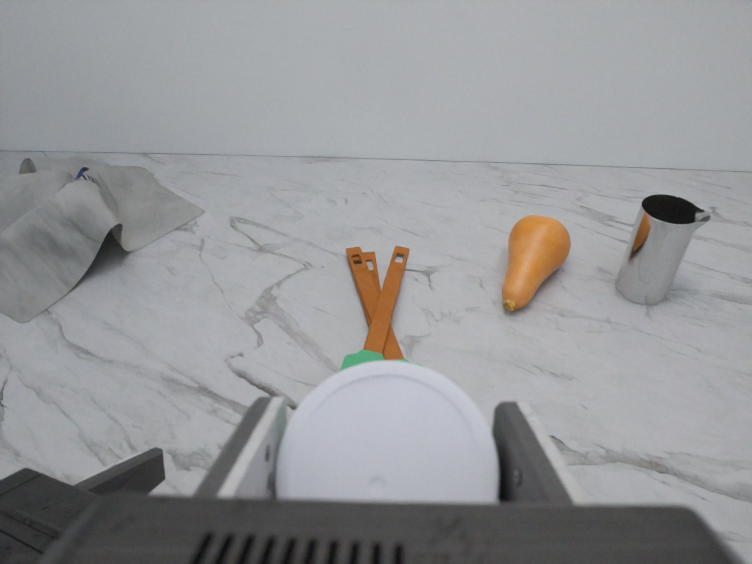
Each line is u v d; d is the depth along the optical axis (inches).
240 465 4.18
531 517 2.95
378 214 27.47
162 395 18.98
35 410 18.65
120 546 2.70
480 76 28.02
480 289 22.69
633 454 16.44
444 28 26.66
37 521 7.86
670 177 29.22
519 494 4.39
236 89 30.40
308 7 26.87
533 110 28.84
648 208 20.81
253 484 4.31
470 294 22.47
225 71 29.76
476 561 2.65
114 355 20.58
